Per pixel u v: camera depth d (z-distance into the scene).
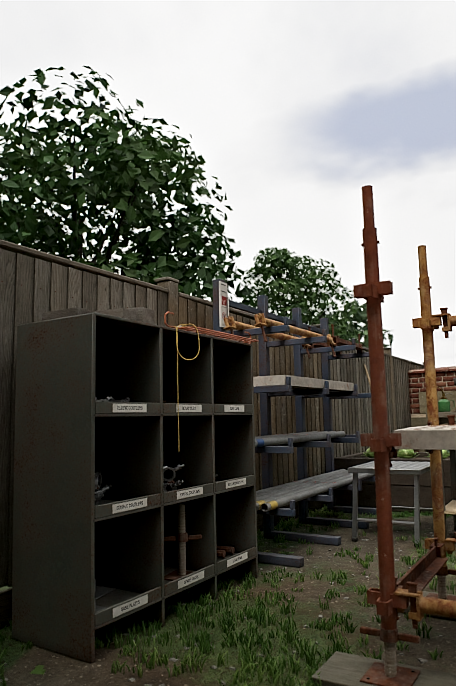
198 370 2.780
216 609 2.428
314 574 2.915
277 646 2.055
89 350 2.072
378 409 1.782
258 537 3.888
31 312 2.536
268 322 3.350
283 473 4.541
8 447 2.371
